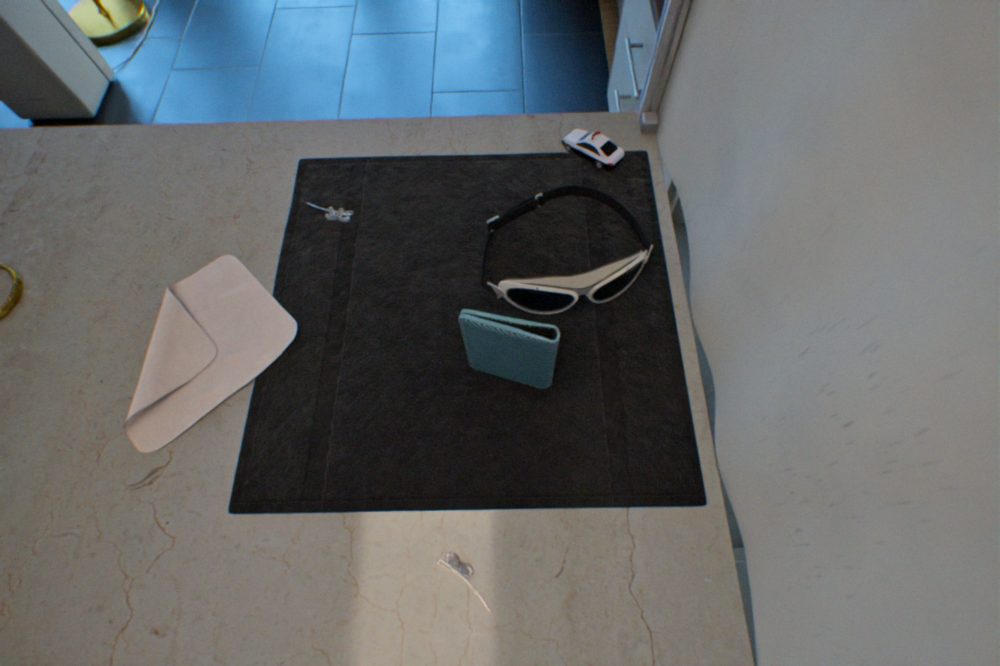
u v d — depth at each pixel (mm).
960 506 212
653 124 602
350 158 604
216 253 555
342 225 563
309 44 1814
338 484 446
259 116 1669
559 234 552
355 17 1872
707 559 419
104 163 613
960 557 214
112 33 1823
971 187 206
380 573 419
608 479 443
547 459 451
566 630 400
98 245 563
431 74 1737
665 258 542
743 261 397
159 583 419
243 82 1738
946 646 222
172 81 1747
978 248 200
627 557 421
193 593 416
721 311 446
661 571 416
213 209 581
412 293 525
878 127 251
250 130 632
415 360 493
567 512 436
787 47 346
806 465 317
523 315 512
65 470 459
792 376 334
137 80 1753
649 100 594
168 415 478
